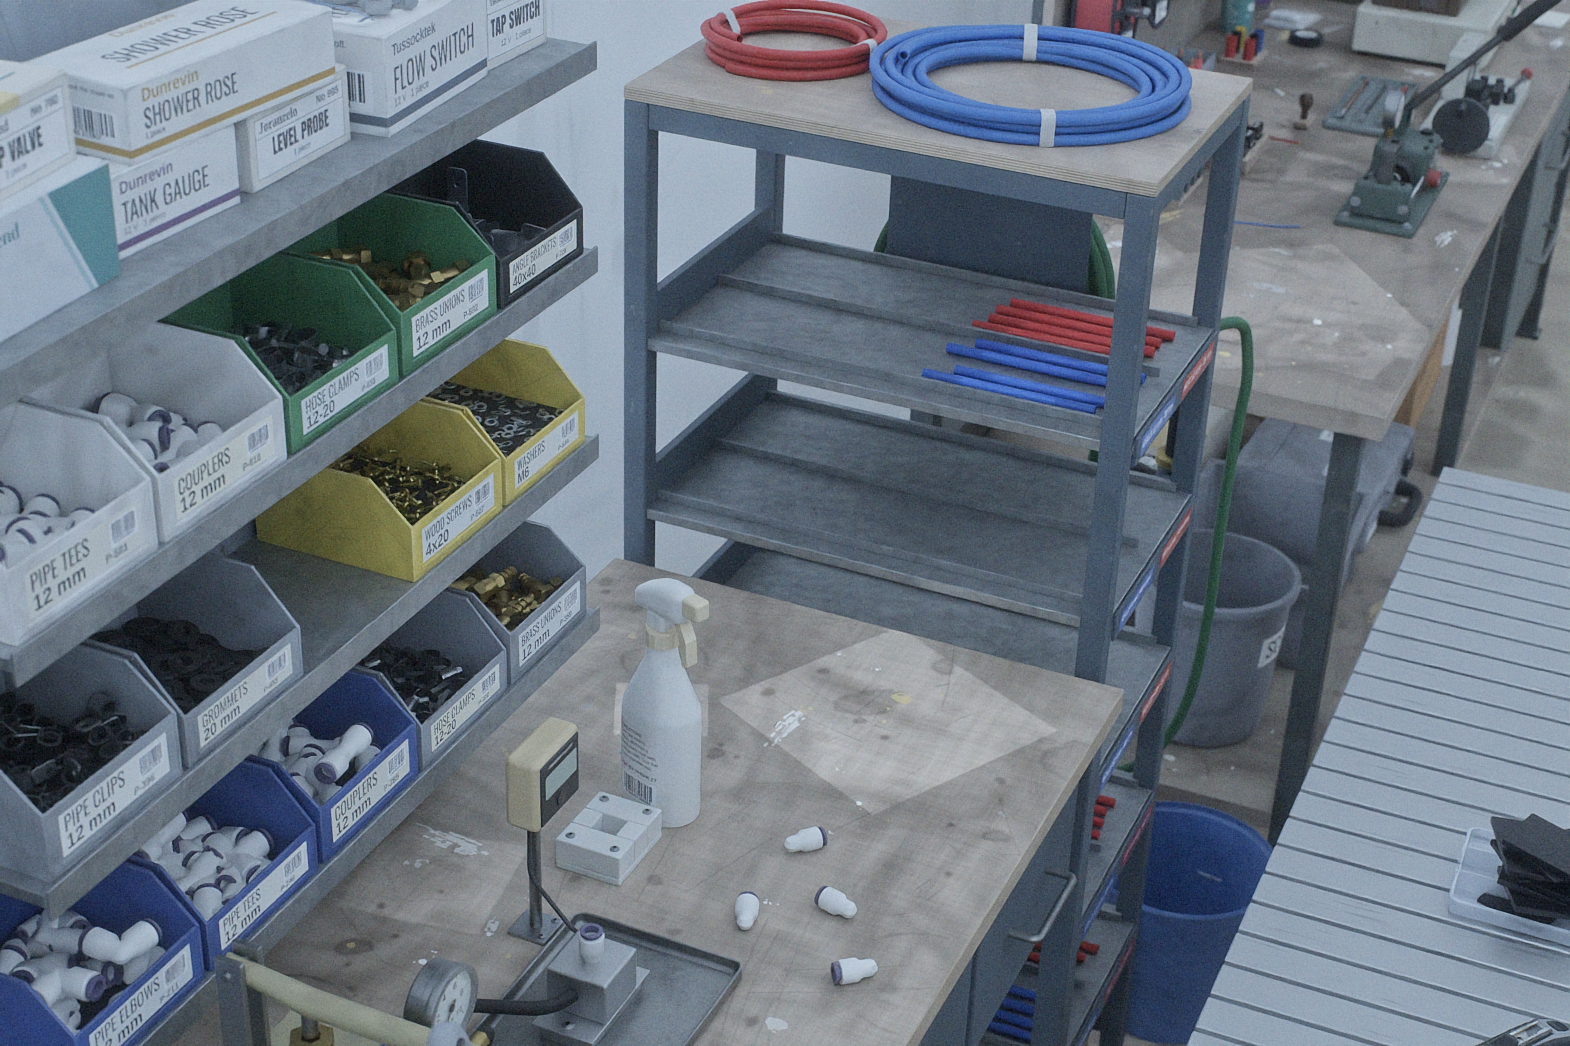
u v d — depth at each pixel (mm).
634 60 3344
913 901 2270
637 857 2297
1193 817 3539
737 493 2853
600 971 2061
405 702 2112
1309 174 4072
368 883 2263
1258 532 4303
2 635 1529
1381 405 3275
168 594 1881
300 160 1766
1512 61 4680
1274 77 4535
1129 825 3039
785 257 2931
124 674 1713
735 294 2825
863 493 2865
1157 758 3088
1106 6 3841
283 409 1759
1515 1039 2346
